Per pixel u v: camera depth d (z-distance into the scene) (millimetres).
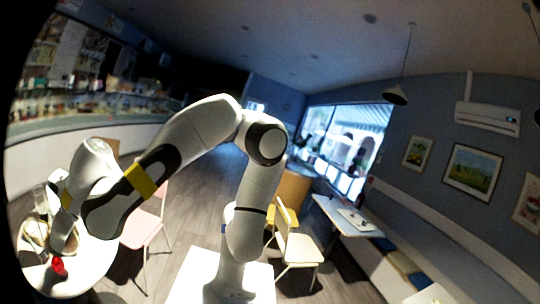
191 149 293
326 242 2445
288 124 7457
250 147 343
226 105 317
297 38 2763
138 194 214
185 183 2474
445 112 1732
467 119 1303
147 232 815
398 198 2261
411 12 1078
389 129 2739
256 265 796
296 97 7190
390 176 2515
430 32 1193
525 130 628
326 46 2733
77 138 1003
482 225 1042
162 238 1295
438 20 942
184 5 1870
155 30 2927
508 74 722
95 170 184
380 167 2765
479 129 1240
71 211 143
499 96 927
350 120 6330
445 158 1678
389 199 2360
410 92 2378
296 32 2544
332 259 2073
